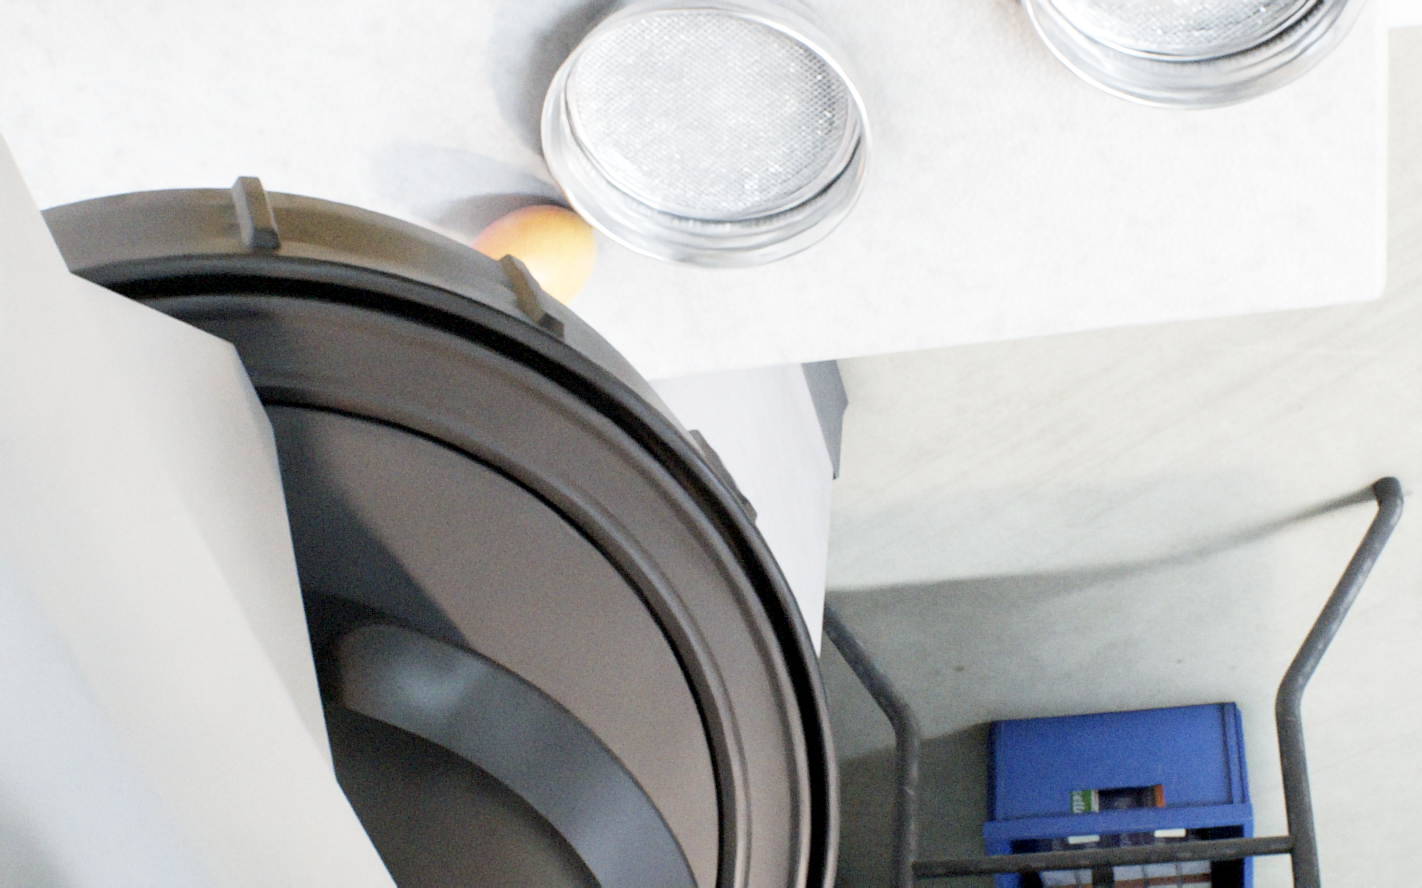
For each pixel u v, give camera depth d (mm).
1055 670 1945
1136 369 1575
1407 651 1859
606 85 379
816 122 383
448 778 65
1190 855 1435
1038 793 1945
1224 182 383
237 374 70
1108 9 352
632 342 442
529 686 69
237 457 60
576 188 387
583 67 377
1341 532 1717
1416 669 1883
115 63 387
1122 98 348
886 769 2138
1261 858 2232
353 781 63
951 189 394
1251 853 1422
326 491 79
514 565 83
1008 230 401
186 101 394
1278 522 1716
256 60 384
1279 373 1559
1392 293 1469
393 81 385
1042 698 1989
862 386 1629
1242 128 371
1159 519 1730
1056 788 1943
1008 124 378
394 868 60
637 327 437
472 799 65
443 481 81
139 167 411
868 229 405
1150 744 1949
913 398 1634
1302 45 340
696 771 89
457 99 388
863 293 421
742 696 89
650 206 404
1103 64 352
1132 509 1723
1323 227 389
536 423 81
